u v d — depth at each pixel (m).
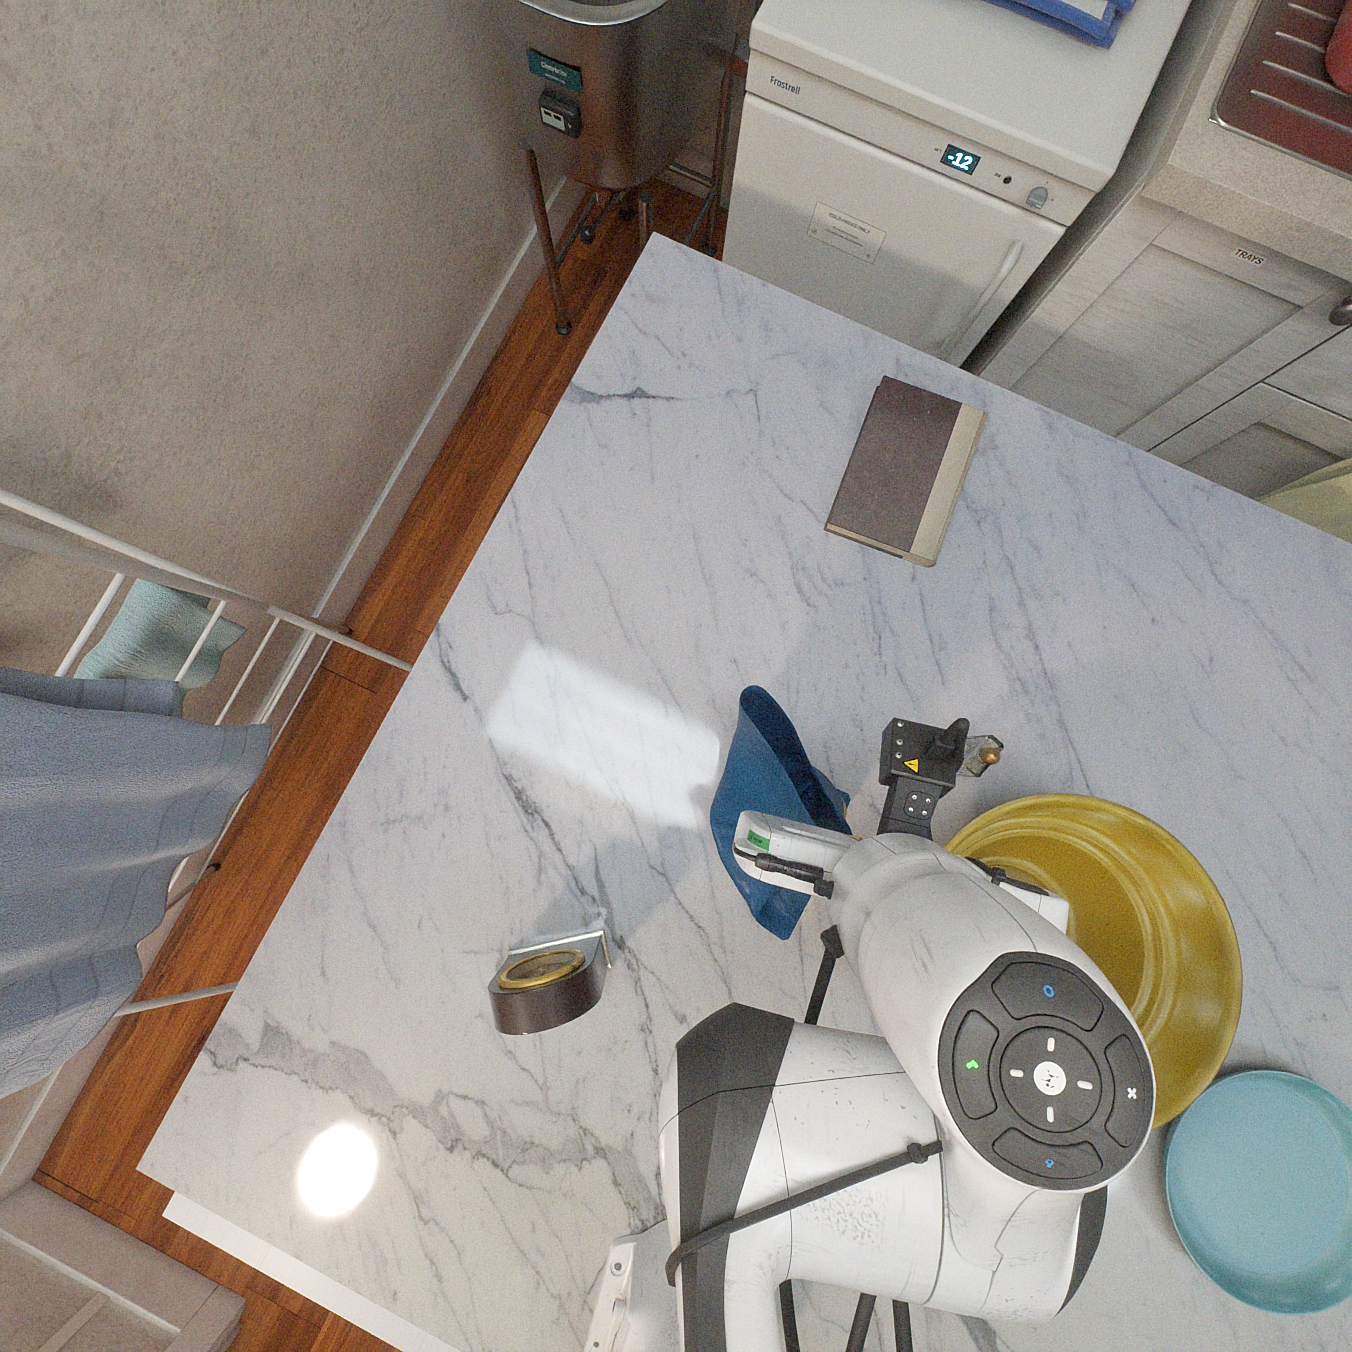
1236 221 0.680
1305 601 0.753
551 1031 0.690
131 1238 1.338
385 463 1.401
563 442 0.775
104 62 0.649
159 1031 1.397
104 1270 1.261
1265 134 0.661
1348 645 0.746
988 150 0.766
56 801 0.439
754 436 0.776
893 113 0.775
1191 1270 0.663
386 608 1.517
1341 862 0.715
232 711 1.298
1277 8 0.681
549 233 1.312
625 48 0.871
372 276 1.118
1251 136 0.659
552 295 1.483
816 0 0.752
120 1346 1.170
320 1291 0.660
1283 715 0.736
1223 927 0.582
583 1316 0.656
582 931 0.703
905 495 0.742
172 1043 1.394
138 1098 1.379
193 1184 0.670
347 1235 0.664
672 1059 0.291
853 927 0.316
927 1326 0.655
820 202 0.925
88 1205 1.353
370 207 1.046
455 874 0.711
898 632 0.747
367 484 1.375
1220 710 0.736
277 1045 0.688
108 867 0.510
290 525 1.210
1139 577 0.756
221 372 0.930
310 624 0.926
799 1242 0.235
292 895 0.707
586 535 0.760
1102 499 0.768
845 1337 0.654
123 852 0.515
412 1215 0.667
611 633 0.745
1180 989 0.610
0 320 0.665
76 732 0.425
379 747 0.728
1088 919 0.681
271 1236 0.664
